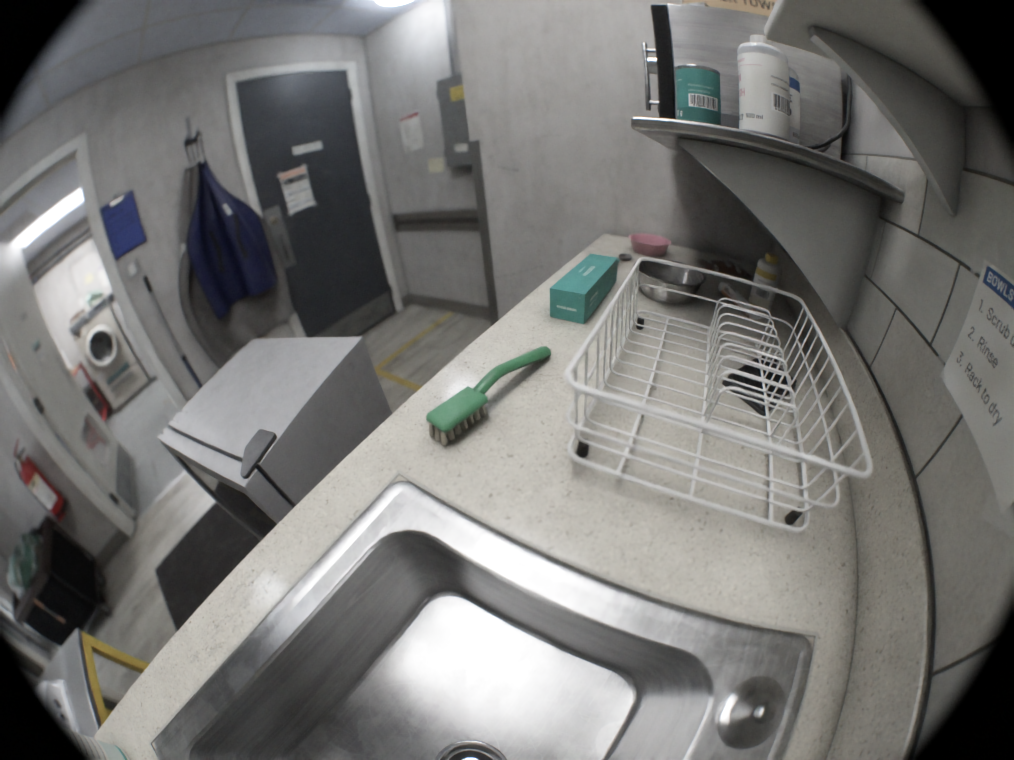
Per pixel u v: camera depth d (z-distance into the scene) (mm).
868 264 250
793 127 246
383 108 1824
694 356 469
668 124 297
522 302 664
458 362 512
